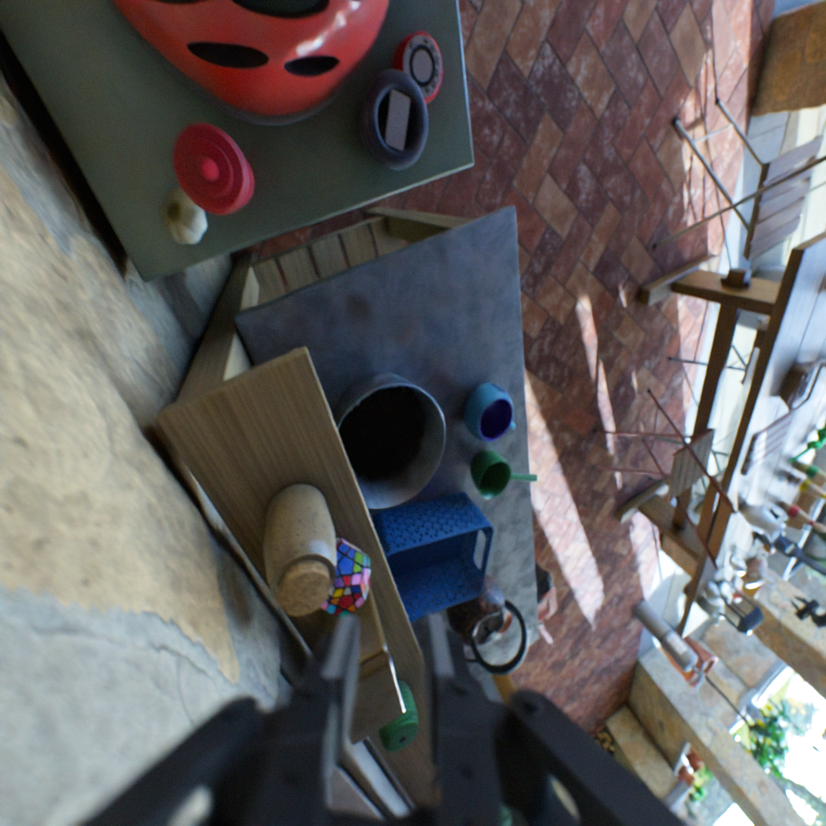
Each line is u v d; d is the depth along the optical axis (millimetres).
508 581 1109
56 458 231
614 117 1609
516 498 964
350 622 131
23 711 167
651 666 4702
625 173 1748
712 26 1630
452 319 674
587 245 1824
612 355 2228
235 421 366
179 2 275
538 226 1668
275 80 324
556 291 1857
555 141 1541
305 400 387
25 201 293
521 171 1532
